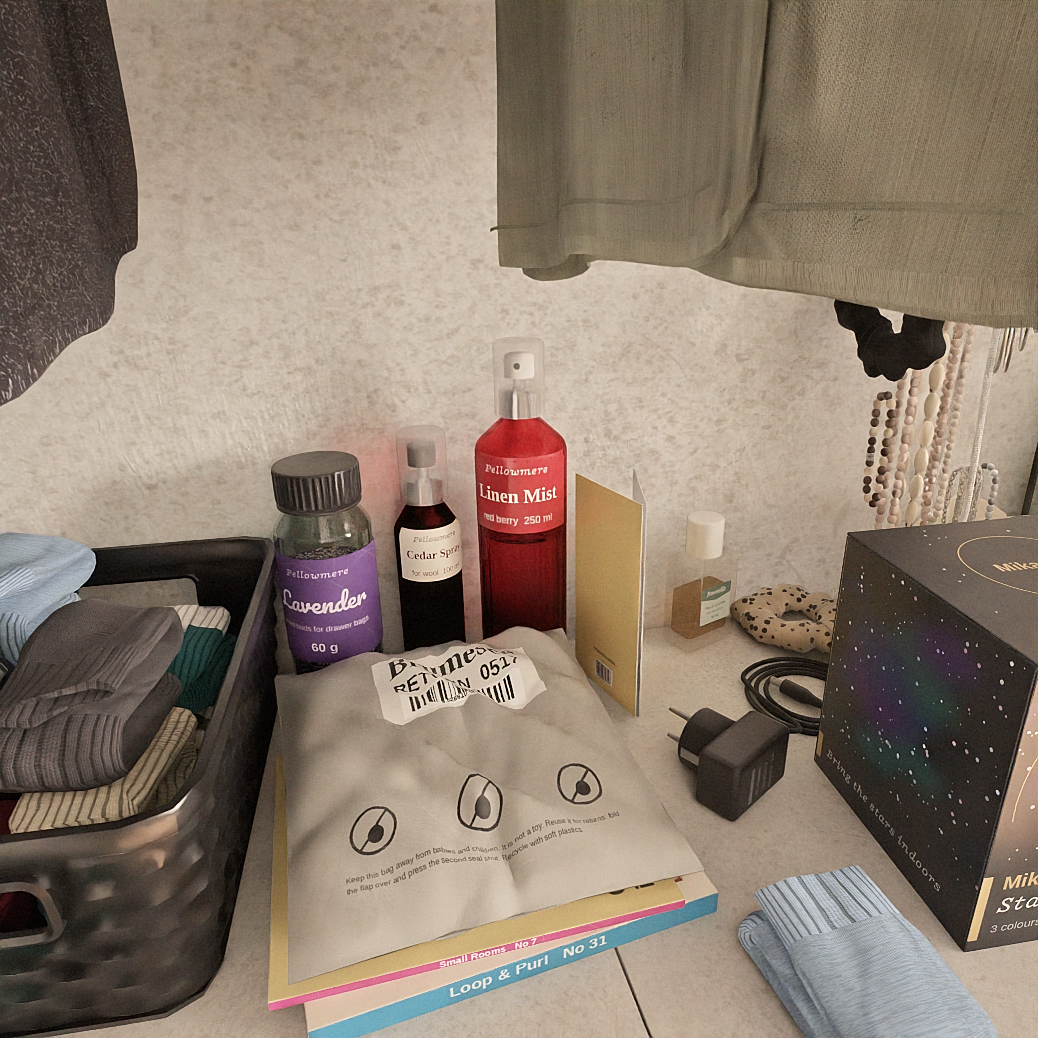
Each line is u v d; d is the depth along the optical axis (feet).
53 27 1.044
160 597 1.780
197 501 1.720
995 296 0.406
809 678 1.787
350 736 1.317
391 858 1.123
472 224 1.639
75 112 1.089
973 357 2.030
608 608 1.675
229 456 1.700
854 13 0.451
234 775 1.214
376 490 1.802
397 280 1.646
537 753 1.281
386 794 1.211
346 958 1.028
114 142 1.154
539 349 1.767
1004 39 0.379
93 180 1.116
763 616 1.923
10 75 0.755
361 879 1.101
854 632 1.345
